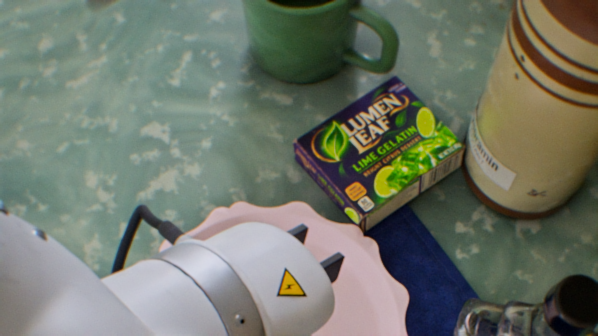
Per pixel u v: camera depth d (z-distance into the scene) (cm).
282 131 58.1
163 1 60.5
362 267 54.8
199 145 57.5
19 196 56.0
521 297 56.0
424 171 54.4
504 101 46.2
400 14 61.1
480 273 56.2
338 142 54.9
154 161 57.1
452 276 55.6
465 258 56.5
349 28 54.5
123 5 60.3
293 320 41.8
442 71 60.0
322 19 51.1
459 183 57.8
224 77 59.0
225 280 38.8
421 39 60.7
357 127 55.2
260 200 56.7
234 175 57.1
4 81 58.2
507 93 45.4
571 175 50.6
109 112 57.9
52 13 59.9
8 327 23.9
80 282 26.9
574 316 40.7
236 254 41.8
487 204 56.8
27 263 24.9
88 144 57.2
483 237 56.9
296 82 58.6
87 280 27.4
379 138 55.0
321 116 58.6
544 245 57.0
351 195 53.8
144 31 59.7
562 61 39.3
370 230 56.1
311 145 54.8
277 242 43.1
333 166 54.4
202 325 37.4
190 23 60.1
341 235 54.7
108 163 56.9
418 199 57.3
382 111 55.7
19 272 24.4
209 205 56.5
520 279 56.3
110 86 58.4
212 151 57.5
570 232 57.4
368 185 54.0
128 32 59.7
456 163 56.5
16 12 59.8
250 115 58.3
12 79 58.3
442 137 55.3
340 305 54.6
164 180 56.8
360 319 54.5
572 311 40.7
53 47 59.1
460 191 57.7
